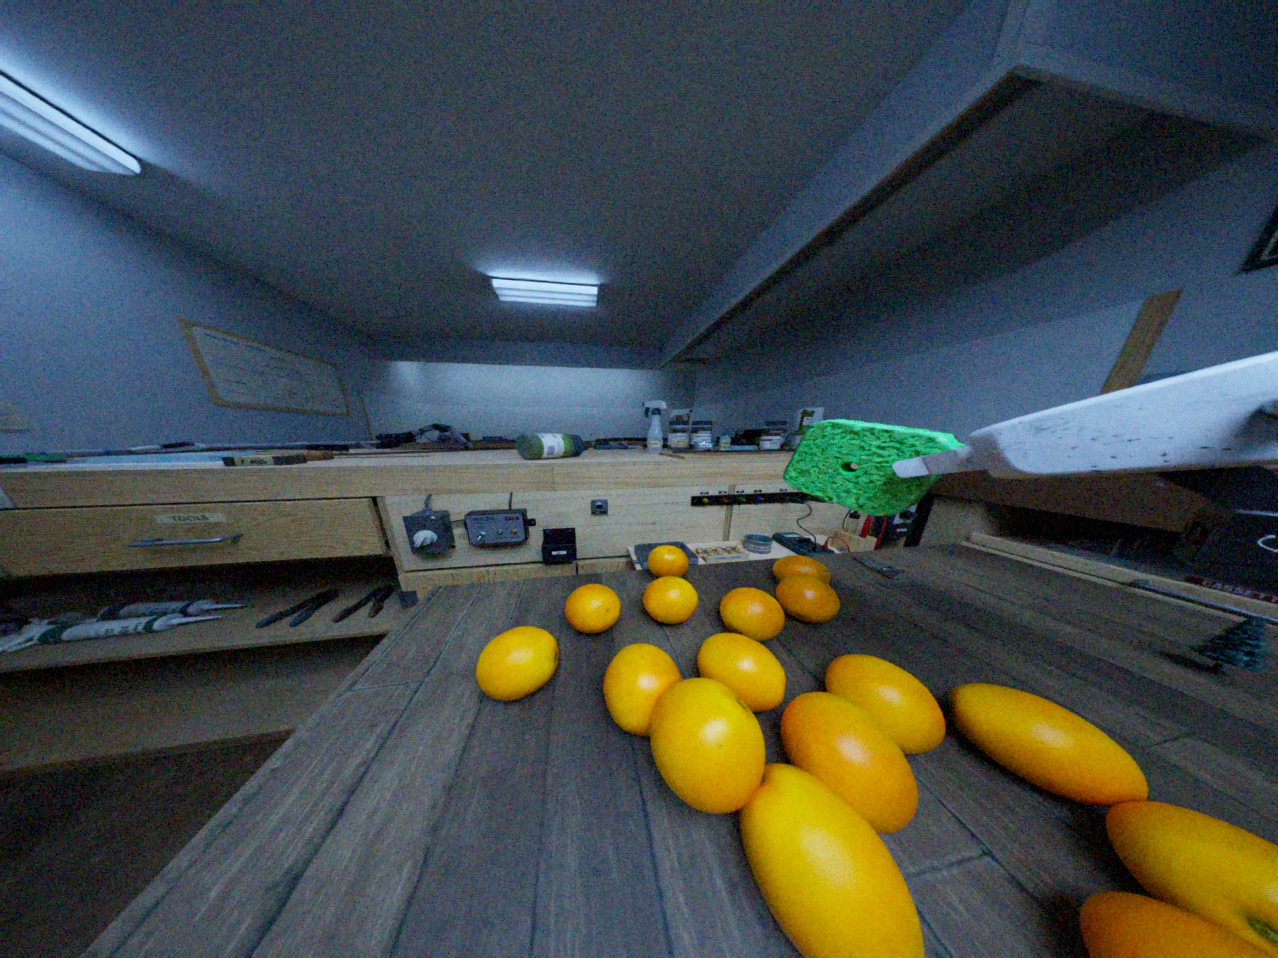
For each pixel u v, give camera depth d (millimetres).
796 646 281
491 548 627
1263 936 100
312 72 646
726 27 578
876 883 106
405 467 549
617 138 792
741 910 125
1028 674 247
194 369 1221
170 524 502
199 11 553
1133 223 768
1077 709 215
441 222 1099
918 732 170
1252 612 399
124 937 119
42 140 745
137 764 694
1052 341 895
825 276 1482
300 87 674
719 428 3035
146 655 585
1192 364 703
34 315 864
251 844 146
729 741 141
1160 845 120
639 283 1542
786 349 2047
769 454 689
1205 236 682
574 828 151
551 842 146
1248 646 233
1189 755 184
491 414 3345
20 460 554
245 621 685
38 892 499
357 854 142
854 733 156
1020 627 307
